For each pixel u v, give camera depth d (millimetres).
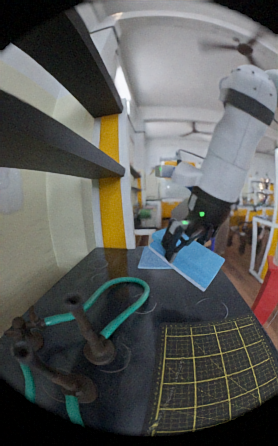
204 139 5112
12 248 337
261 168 5274
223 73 1319
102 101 403
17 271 341
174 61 1289
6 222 317
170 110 2925
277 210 958
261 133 105
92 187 589
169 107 2909
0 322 147
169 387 73
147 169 5817
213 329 176
